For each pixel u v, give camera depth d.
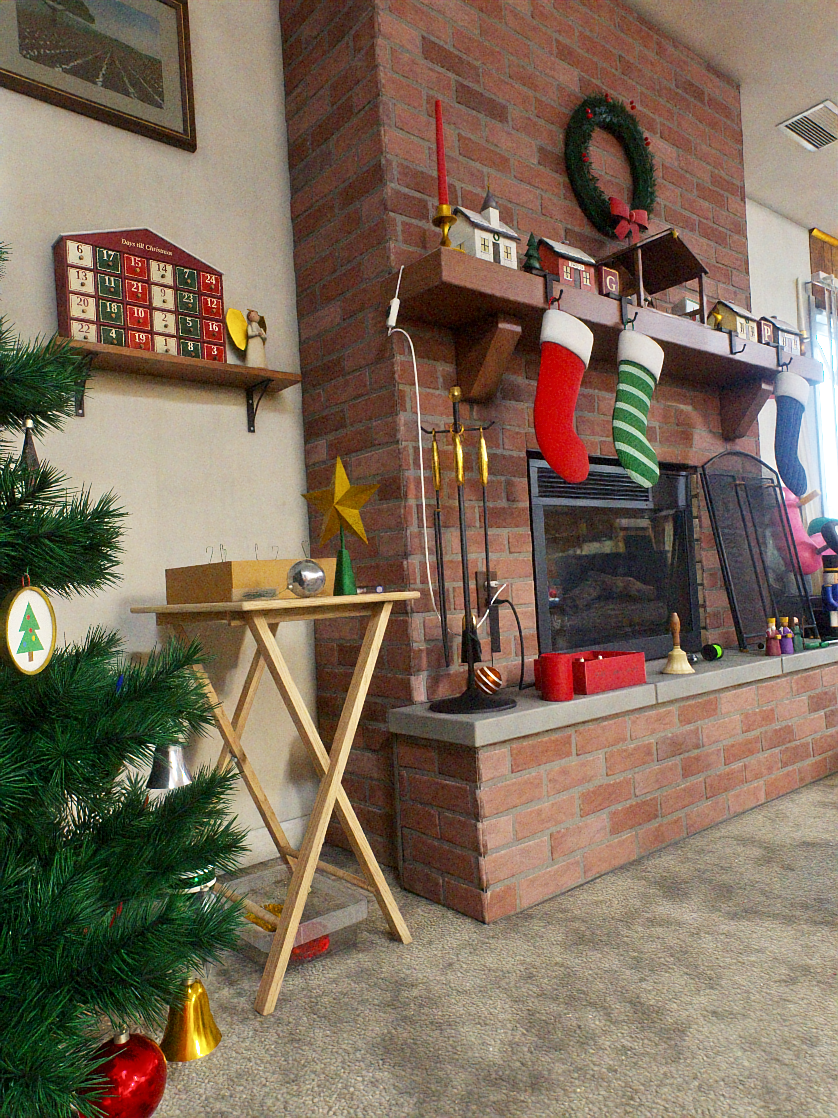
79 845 0.877
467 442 1.945
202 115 2.003
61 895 0.617
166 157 1.934
